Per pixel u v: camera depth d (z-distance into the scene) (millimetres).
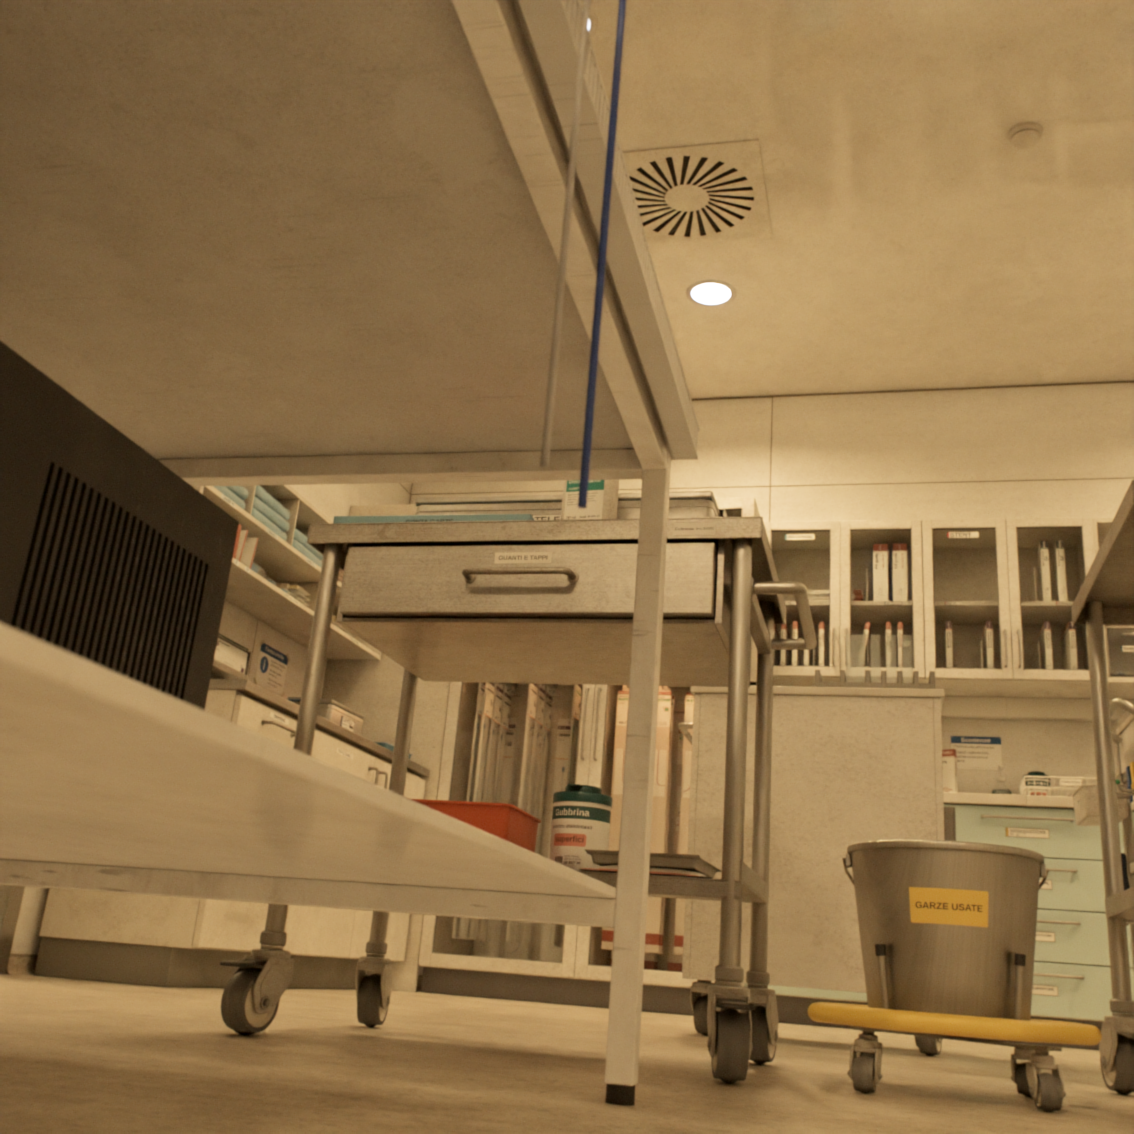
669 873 1877
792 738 3159
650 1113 1232
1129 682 4884
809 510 5846
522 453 1591
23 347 1417
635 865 1372
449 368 1386
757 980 2117
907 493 5759
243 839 976
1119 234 4631
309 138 1012
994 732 5282
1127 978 2099
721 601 1943
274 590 4416
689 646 2075
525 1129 1038
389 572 2081
